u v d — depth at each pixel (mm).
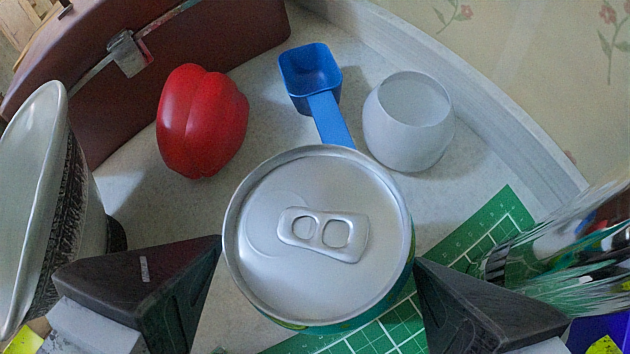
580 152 139
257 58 288
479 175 206
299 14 320
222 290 189
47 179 83
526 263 95
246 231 91
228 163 234
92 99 194
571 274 63
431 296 80
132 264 54
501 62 166
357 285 79
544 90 145
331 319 73
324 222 88
